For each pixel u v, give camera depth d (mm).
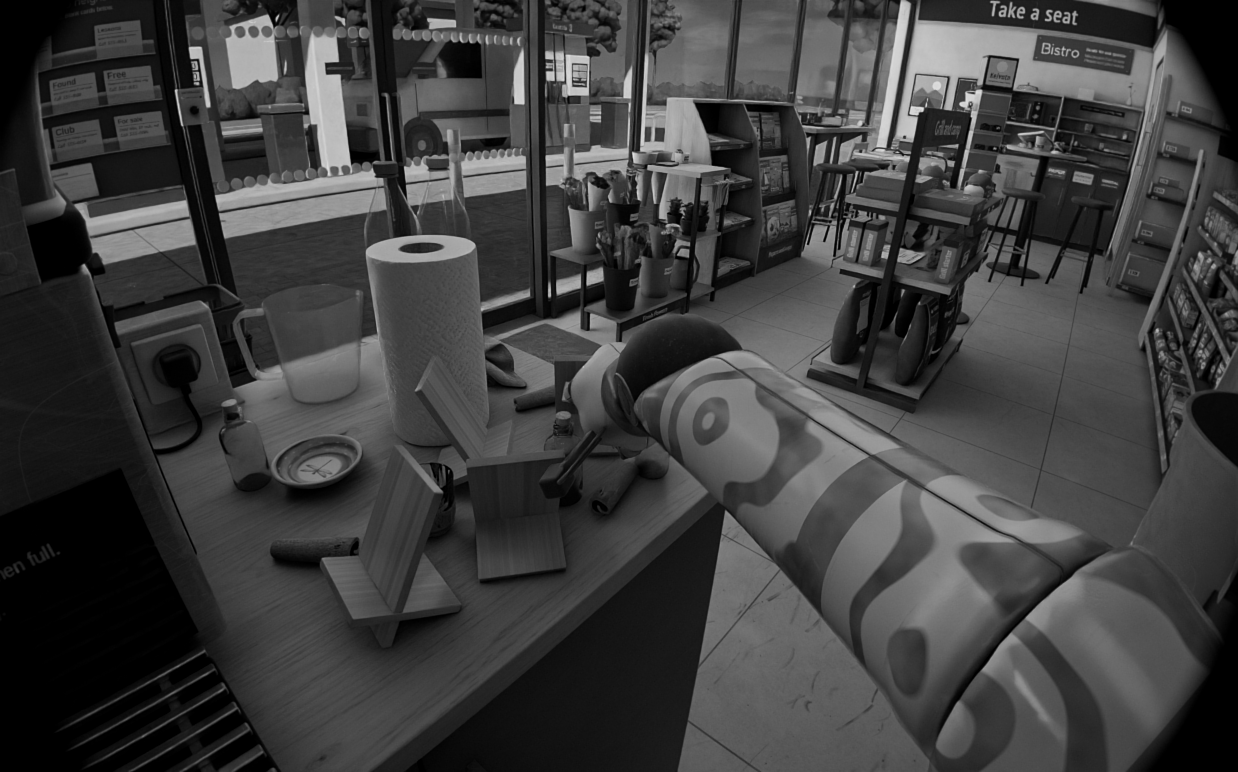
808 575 175
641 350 301
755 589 1652
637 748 804
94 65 1464
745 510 210
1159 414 2384
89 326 275
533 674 504
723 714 1304
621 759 769
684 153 3620
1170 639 97
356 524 556
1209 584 927
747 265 4312
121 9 1457
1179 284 3054
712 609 1583
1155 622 100
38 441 269
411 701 395
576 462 421
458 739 447
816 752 1218
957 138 2708
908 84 7037
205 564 494
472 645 441
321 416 729
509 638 448
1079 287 4661
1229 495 894
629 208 3375
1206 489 955
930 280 2431
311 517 561
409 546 418
